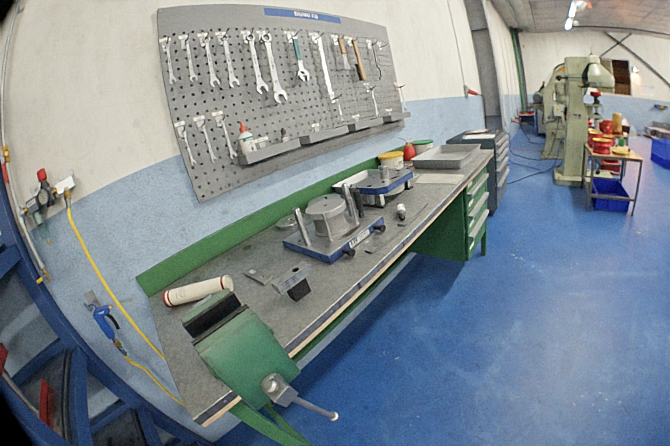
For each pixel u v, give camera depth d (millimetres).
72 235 388
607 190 2378
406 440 769
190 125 709
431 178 1224
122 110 493
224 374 233
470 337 1249
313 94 1109
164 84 585
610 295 1156
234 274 696
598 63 2041
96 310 406
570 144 2726
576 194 2552
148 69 528
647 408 430
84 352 332
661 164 2701
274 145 894
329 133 1109
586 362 847
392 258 698
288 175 1088
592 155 1910
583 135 2562
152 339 605
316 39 1042
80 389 198
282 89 971
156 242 650
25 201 219
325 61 1090
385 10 1478
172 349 403
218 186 814
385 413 917
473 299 1521
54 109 271
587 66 2263
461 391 954
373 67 1428
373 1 1364
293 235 824
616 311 1030
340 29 1165
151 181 623
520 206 2583
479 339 1220
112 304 496
